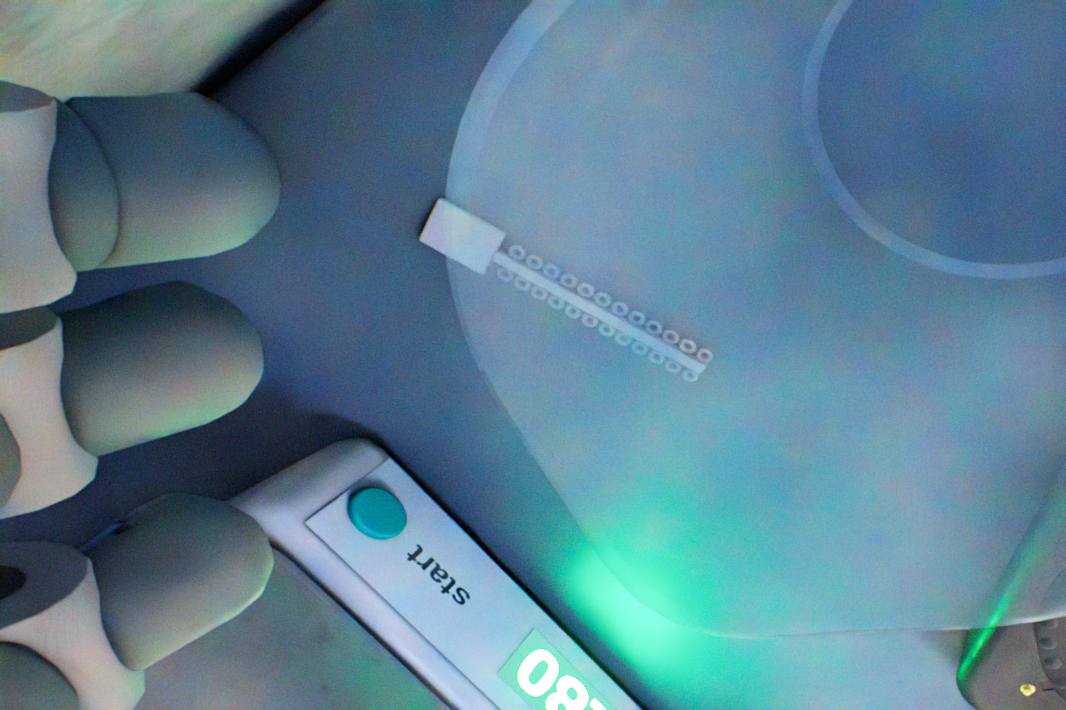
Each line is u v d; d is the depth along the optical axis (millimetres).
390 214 248
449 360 266
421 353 267
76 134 124
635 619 298
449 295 256
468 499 289
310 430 289
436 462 285
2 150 115
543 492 282
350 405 281
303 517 252
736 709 308
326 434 288
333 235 255
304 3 236
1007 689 257
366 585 257
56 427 144
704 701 309
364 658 249
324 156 244
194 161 133
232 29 227
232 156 137
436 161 239
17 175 117
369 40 227
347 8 225
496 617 283
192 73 239
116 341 150
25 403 140
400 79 230
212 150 135
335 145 242
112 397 149
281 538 249
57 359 143
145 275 274
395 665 255
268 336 275
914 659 283
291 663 234
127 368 150
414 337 265
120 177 127
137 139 128
